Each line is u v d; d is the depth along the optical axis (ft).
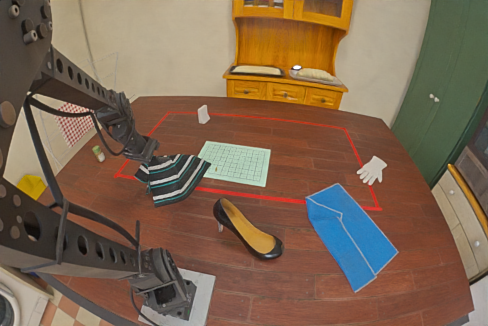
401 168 2.576
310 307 1.318
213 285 1.432
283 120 3.490
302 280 1.500
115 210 1.995
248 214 2.025
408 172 2.506
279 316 1.282
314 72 3.908
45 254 0.217
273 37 4.388
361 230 1.827
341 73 4.770
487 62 1.354
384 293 1.301
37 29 0.172
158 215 1.984
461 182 2.235
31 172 3.607
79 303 1.186
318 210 2.041
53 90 0.426
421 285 1.258
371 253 1.620
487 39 1.161
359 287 1.384
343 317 1.216
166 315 1.170
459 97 2.356
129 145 1.553
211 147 2.849
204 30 4.535
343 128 3.378
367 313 1.200
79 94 0.582
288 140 3.020
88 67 5.174
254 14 3.363
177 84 5.748
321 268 1.569
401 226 1.814
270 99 4.422
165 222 1.925
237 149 2.817
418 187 2.260
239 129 3.231
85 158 2.684
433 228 1.723
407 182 2.343
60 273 0.313
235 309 1.333
